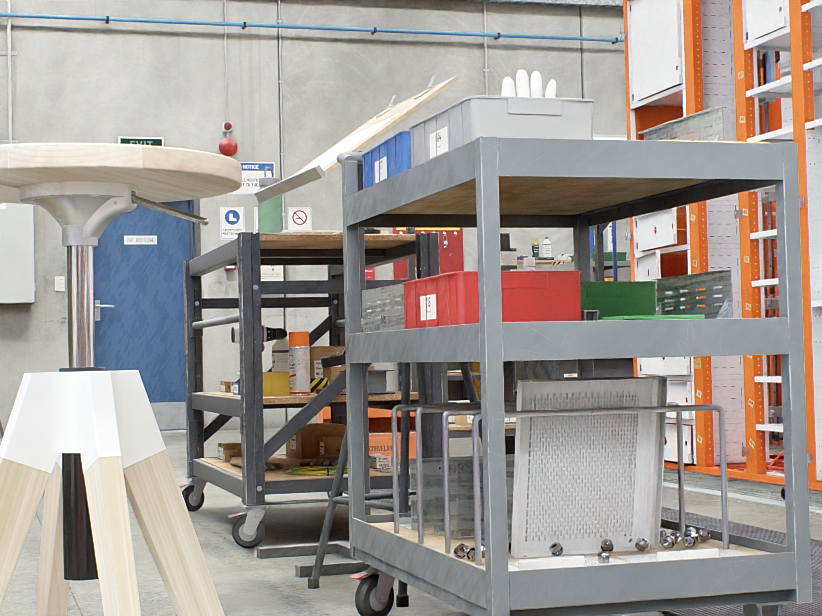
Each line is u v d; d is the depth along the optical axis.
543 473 2.671
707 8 6.031
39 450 1.557
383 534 2.989
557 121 2.580
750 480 5.549
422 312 2.747
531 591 2.389
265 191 4.275
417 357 2.746
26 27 11.676
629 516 2.733
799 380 2.541
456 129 2.611
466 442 9.600
